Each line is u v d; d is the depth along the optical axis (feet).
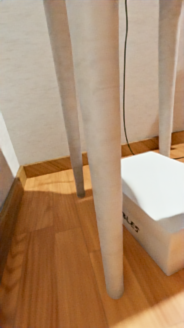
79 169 1.263
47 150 1.847
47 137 1.794
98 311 0.652
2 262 0.869
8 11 1.357
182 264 0.731
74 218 1.162
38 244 0.999
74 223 1.116
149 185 0.903
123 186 0.934
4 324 0.665
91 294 0.709
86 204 1.286
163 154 1.388
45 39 1.471
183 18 1.640
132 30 1.585
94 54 0.355
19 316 0.680
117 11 0.353
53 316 0.661
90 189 1.474
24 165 1.817
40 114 1.693
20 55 1.476
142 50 1.667
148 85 1.810
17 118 1.662
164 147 1.355
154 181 0.931
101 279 0.759
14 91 1.569
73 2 0.334
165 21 0.987
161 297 0.663
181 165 1.049
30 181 1.804
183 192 0.803
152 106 1.909
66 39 0.902
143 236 0.831
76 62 0.386
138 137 2.019
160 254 0.728
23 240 1.046
